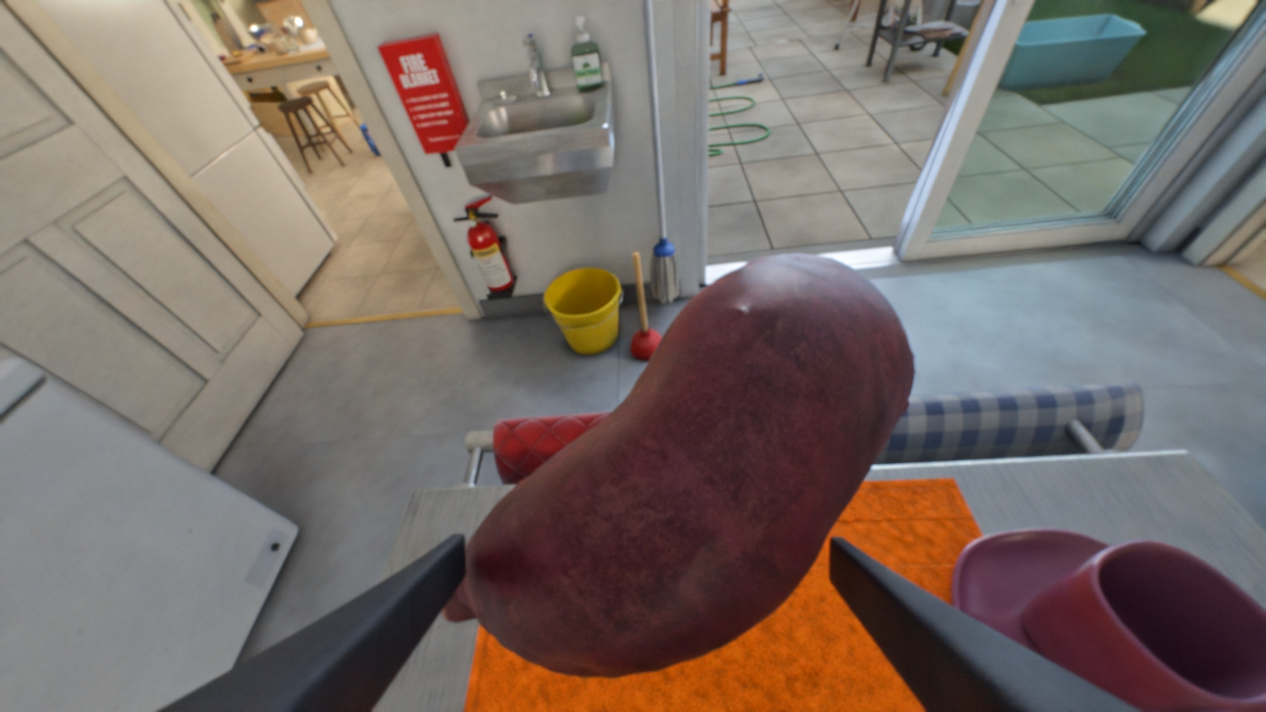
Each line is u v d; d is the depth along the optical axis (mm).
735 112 3190
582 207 1654
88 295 1366
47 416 872
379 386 1865
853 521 373
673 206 1645
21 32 1257
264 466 1670
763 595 96
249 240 2102
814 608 336
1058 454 446
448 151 1463
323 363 2012
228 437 1752
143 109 1703
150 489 1033
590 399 1666
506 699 325
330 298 2348
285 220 2315
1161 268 1701
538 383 1754
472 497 441
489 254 1672
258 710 61
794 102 3165
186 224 1658
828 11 4508
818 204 2293
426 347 1986
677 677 320
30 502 840
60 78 1333
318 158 3725
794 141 2779
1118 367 1452
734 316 106
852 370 100
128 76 1662
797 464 93
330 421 1774
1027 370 1491
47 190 1285
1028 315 1641
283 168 2331
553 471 115
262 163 2205
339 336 2125
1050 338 1562
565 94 1305
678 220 1688
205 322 1703
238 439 1779
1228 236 1592
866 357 104
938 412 436
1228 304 1553
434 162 1538
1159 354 1462
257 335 1911
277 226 2263
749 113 3148
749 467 92
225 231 1852
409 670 349
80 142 1368
